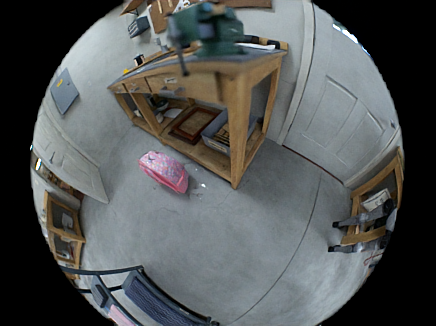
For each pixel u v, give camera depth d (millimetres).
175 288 561
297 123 794
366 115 242
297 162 982
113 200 1002
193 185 1001
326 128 619
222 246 739
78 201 985
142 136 1435
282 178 932
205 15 81
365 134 324
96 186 923
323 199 766
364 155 409
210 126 917
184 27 97
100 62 521
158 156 690
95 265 517
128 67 988
